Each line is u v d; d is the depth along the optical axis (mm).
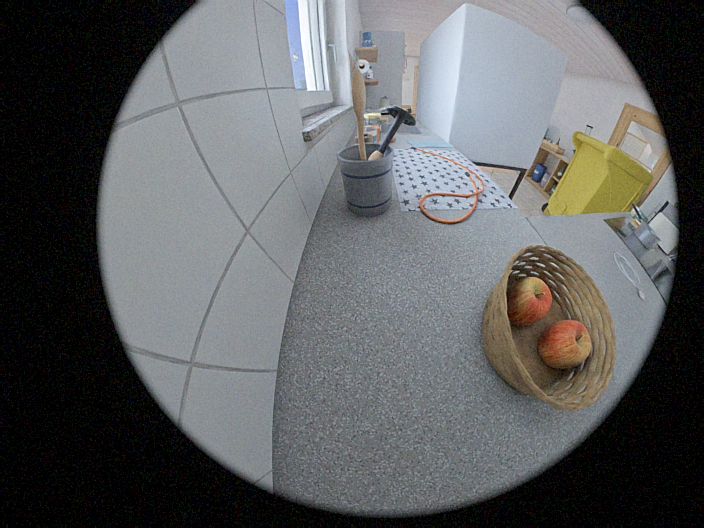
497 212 395
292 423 96
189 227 75
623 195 587
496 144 1007
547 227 351
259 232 173
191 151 71
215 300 92
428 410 121
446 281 258
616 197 650
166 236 54
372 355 177
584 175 984
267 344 146
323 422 106
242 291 130
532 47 458
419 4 877
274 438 74
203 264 86
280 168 222
